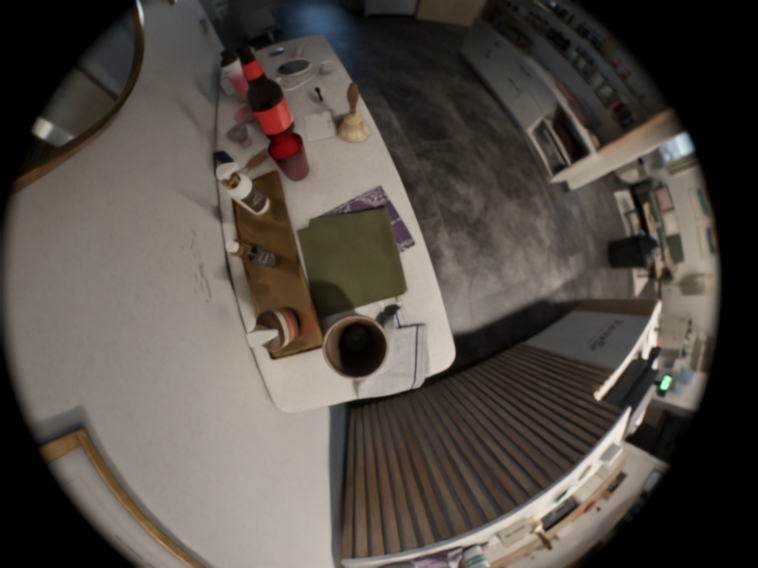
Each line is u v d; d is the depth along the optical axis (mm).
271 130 426
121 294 168
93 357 103
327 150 477
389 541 318
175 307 271
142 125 191
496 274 1375
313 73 488
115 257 164
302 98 483
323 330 462
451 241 1380
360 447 831
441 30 1495
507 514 260
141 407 144
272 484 301
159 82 198
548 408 586
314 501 394
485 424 697
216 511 148
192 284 330
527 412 631
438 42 1476
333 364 371
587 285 1381
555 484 257
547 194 1405
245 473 256
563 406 535
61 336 66
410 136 1407
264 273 462
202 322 331
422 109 1420
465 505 363
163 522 66
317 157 476
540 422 537
